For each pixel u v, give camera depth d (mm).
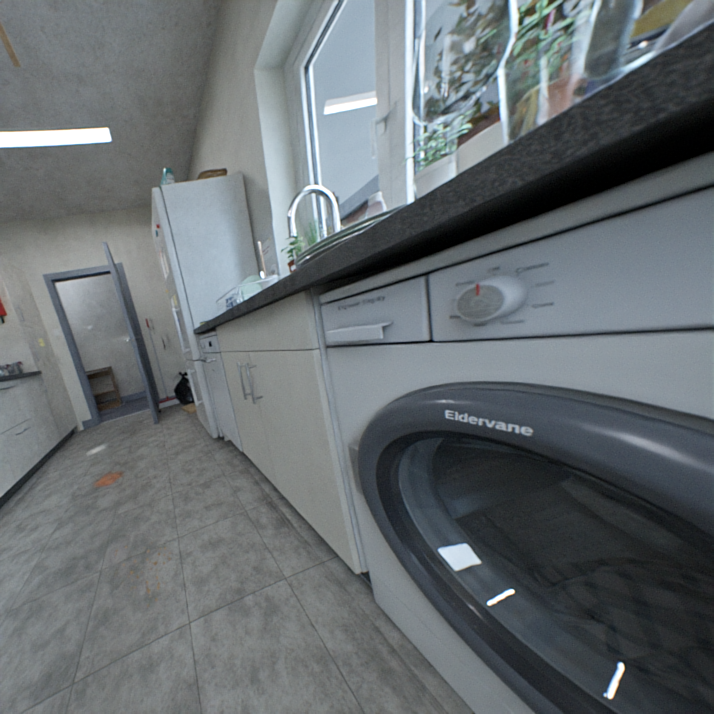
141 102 2042
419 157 1018
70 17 1533
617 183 372
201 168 2500
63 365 3324
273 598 779
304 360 642
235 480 1394
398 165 1042
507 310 294
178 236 1713
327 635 674
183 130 2368
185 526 1147
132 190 2965
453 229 350
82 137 2125
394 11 980
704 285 217
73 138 2115
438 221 290
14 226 3066
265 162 1528
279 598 775
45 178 2534
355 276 598
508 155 238
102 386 4754
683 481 221
